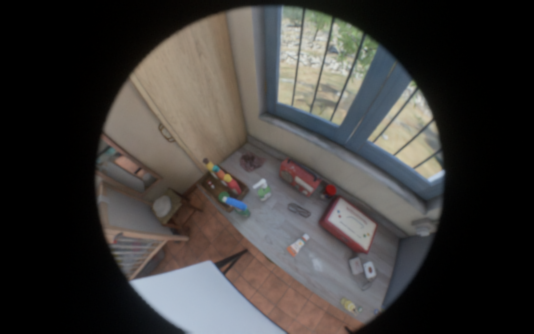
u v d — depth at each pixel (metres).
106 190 0.534
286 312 0.798
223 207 0.540
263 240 0.503
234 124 0.670
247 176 0.694
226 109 0.560
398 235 0.458
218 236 1.195
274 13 0.218
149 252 0.741
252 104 0.571
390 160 0.341
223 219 1.301
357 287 0.370
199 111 0.450
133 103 0.523
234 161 0.760
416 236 0.375
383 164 0.372
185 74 0.312
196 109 0.433
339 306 0.336
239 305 0.286
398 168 0.334
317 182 0.517
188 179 1.353
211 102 0.470
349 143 0.423
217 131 0.599
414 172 0.295
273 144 0.720
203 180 0.658
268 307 0.828
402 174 0.333
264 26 0.283
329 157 0.504
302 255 0.465
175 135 0.423
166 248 1.075
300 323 0.735
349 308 0.289
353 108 0.322
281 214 0.570
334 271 0.419
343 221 0.463
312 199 0.612
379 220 0.503
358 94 0.281
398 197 0.367
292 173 0.558
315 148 0.523
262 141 0.776
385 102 0.243
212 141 0.611
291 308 0.818
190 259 1.040
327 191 0.536
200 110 0.451
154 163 0.891
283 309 0.815
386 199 0.419
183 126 0.430
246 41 0.315
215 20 0.244
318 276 0.413
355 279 0.390
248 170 0.708
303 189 0.585
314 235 0.511
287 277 0.982
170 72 0.270
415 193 0.334
